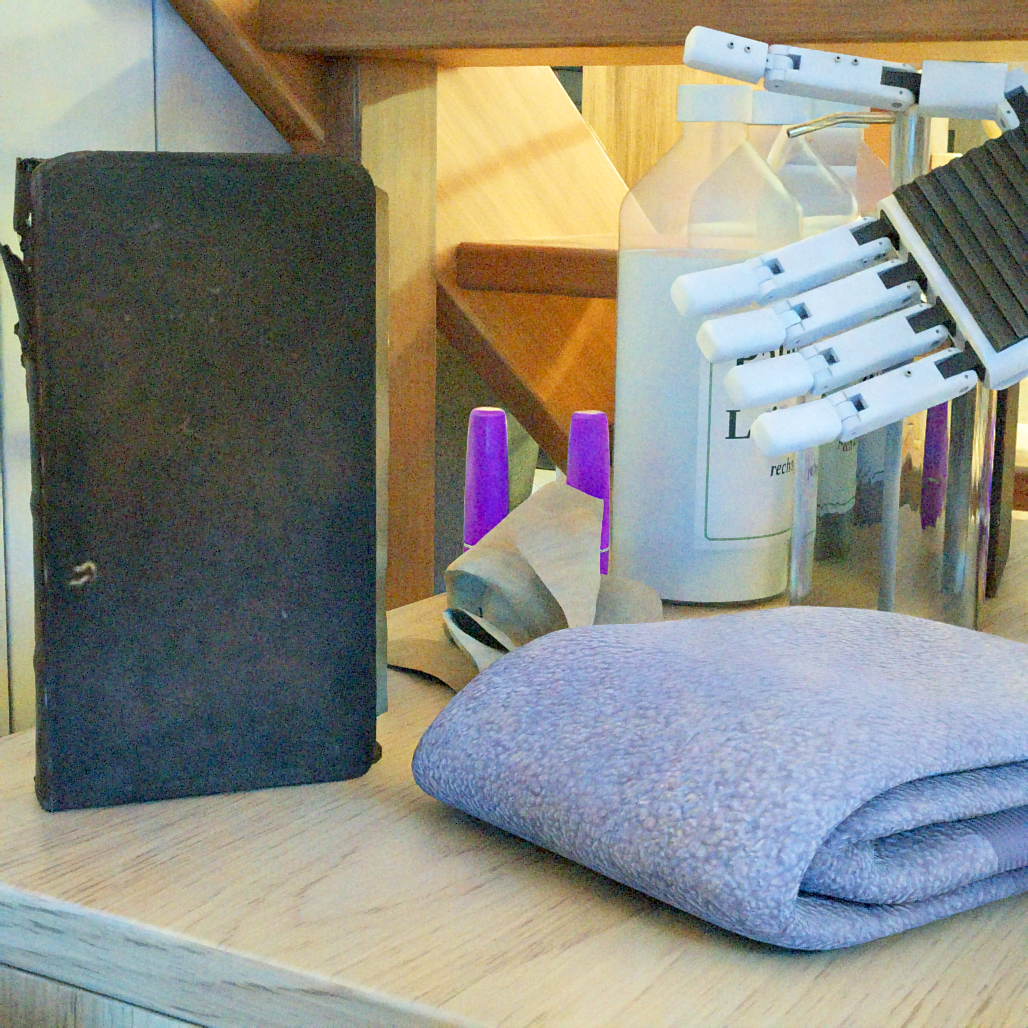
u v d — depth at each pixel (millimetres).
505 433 866
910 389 683
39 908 542
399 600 1564
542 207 1741
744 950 512
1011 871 546
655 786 532
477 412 863
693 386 872
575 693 587
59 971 541
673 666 585
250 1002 505
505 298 1705
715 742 537
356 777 646
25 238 577
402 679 764
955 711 554
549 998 481
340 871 562
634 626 642
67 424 588
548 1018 470
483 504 866
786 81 730
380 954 506
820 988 490
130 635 606
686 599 889
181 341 596
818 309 695
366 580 632
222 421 605
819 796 507
